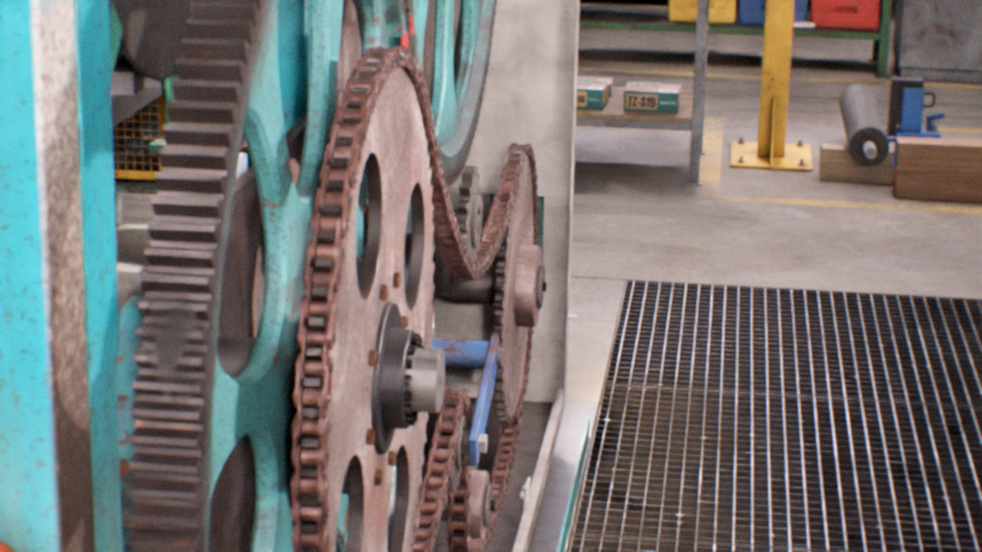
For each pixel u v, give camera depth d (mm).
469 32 3828
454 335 4515
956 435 4655
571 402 4782
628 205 6629
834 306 5592
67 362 1974
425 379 2457
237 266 2653
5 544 1941
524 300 4045
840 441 4575
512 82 4334
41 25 1845
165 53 3528
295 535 2123
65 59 1917
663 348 5212
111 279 2100
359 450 2348
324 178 2163
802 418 4730
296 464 2099
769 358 5143
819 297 5668
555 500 4201
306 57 3112
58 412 1954
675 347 5207
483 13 3931
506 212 3764
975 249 6187
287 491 2355
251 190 2708
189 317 1856
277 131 2199
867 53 9566
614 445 4525
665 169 7141
